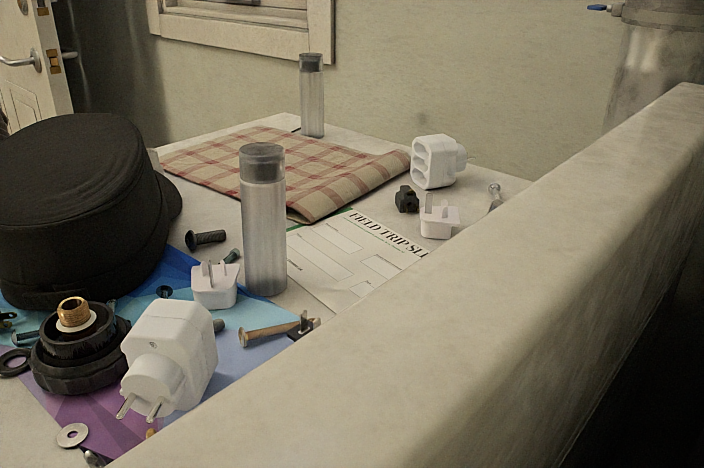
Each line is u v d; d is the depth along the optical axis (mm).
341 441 144
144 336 329
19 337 408
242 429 147
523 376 193
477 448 178
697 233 749
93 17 1729
